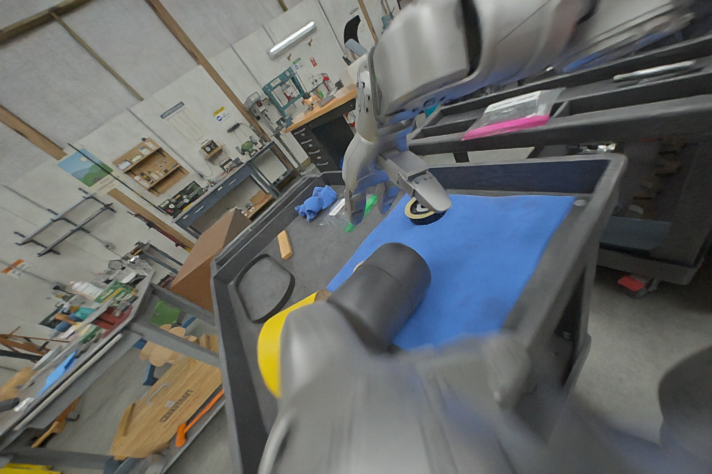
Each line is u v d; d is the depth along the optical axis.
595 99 0.418
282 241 0.856
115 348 0.970
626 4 0.134
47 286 3.325
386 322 0.281
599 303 0.853
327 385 0.060
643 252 0.714
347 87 1.786
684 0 0.130
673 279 0.666
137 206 3.686
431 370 0.098
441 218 0.498
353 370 0.064
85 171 3.286
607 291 0.865
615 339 0.768
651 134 0.338
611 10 0.138
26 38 2.846
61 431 2.588
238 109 4.171
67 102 3.130
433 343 0.328
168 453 1.280
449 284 0.379
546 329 0.261
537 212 0.382
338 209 0.751
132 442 1.214
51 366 1.027
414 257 0.339
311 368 0.083
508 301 0.313
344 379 0.059
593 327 0.818
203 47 3.802
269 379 0.302
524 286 0.315
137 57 3.400
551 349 0.704
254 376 0.477
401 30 0.133
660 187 0.833
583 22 0.148
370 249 0.558
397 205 0.627
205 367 1.343
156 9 3.330
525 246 0.353
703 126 0.300
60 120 3.141
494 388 0.109
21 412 0.847
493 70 0.151
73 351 1.032
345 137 2.940
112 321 0.957
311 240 0.768
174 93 3.637
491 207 0.442
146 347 2.105
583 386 0.735
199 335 2.386
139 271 2.049
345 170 0.274
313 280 0.601
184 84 3.681
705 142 0.449
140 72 3.456
